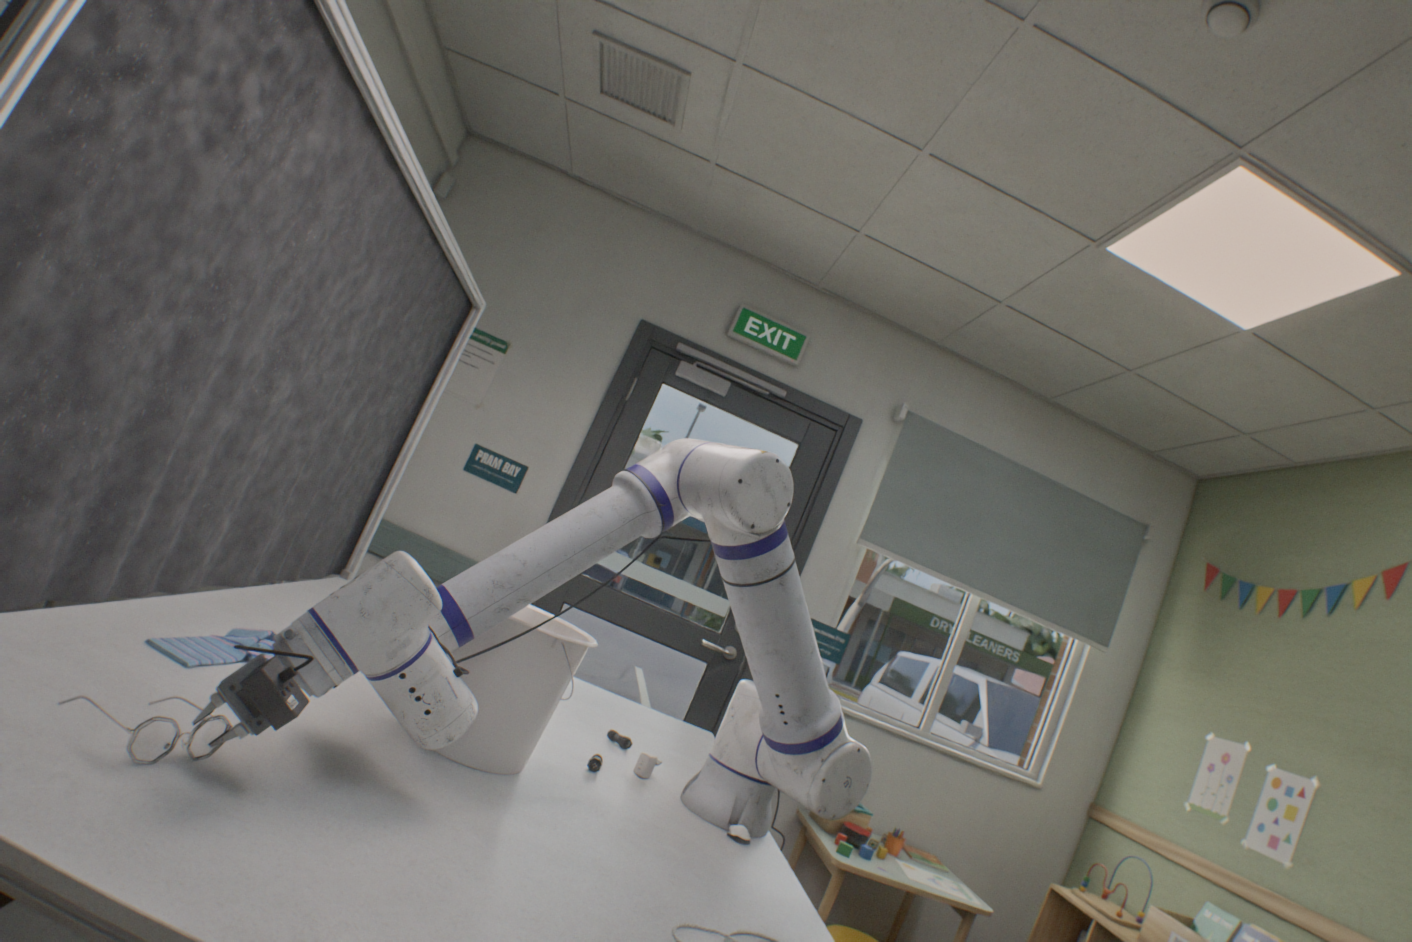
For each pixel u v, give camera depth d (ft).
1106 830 10.127
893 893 10.090
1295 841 7.274
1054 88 5.601
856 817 9.283
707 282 10.724
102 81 2.398
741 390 10.628
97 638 3.207
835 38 6.093
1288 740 7.961
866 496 10.689
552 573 3.881
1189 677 9.944
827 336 10.882
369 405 6.509
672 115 8.154
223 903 1.932
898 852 9.287
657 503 4.148
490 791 3.774
